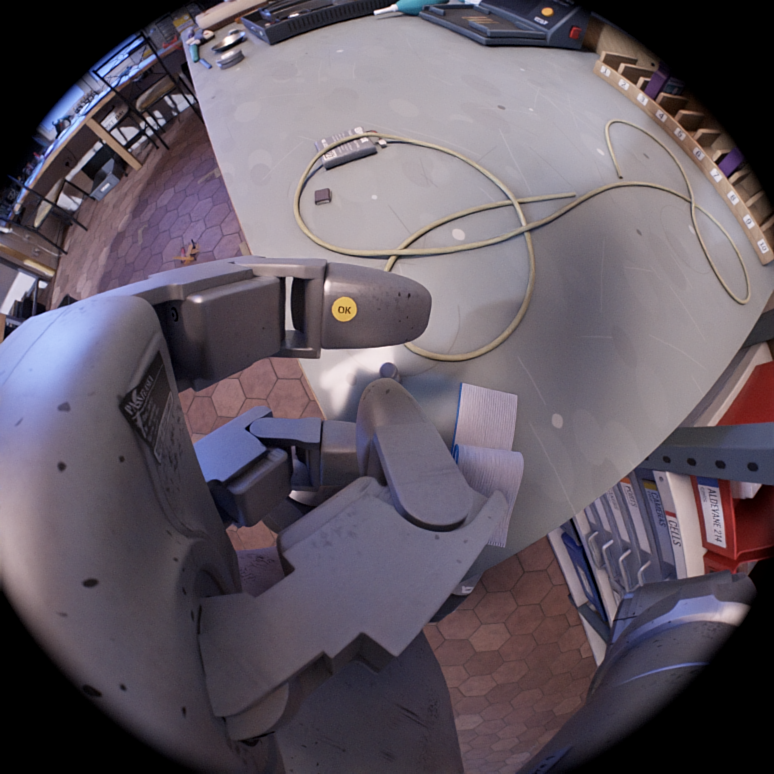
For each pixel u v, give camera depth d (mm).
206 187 1352
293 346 84
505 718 803
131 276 1343
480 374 163
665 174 162
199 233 1298
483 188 178
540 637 872
